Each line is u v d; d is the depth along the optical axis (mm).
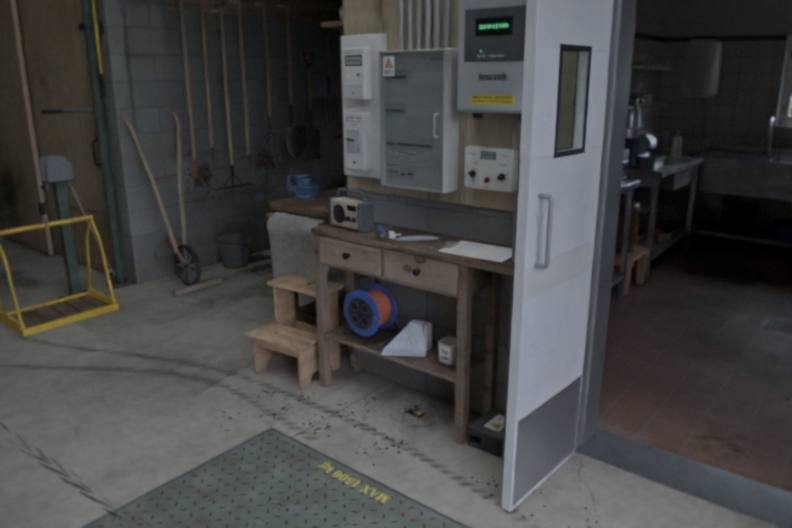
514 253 2183
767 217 6056
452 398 3199
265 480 2594
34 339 4018
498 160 2639
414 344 3062
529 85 1938
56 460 2723
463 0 2467
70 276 4735
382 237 2909
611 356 3723
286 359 3722
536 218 2091
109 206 4875
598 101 2272
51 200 5737
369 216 3036
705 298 4678
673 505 2409
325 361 3334
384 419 3060
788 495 2440
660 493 2482
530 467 2427
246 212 5832
